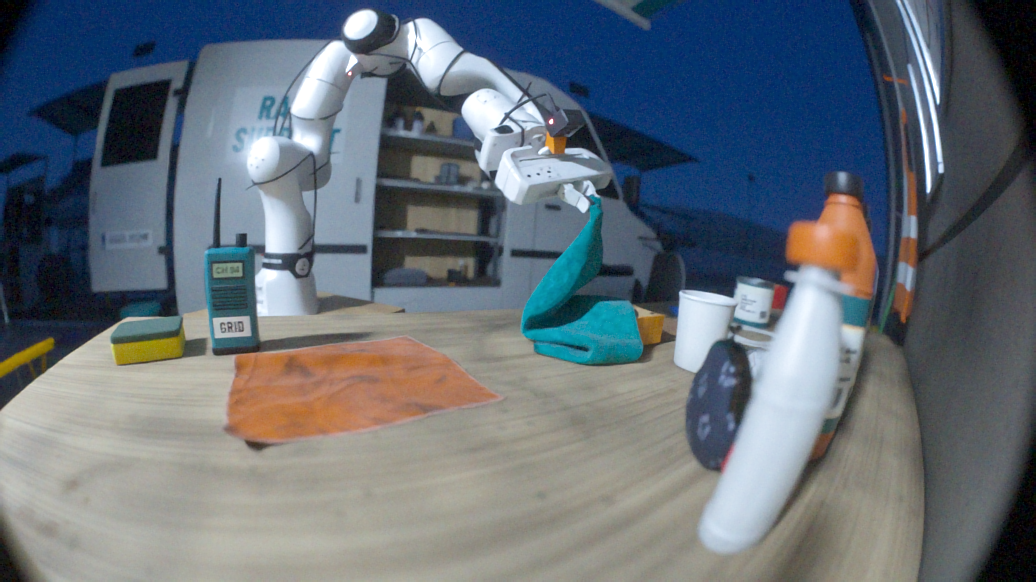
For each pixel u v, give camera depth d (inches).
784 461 3.99
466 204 113.89
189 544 3.31
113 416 5.25
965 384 2.70
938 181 7.13
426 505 6.25
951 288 5.55
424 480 7.04
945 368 4.90
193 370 9.55
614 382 13.25
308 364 11.76
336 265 79.94
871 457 5.86
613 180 116.07
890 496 3.87
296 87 65.12
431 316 21.15
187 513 3.96
